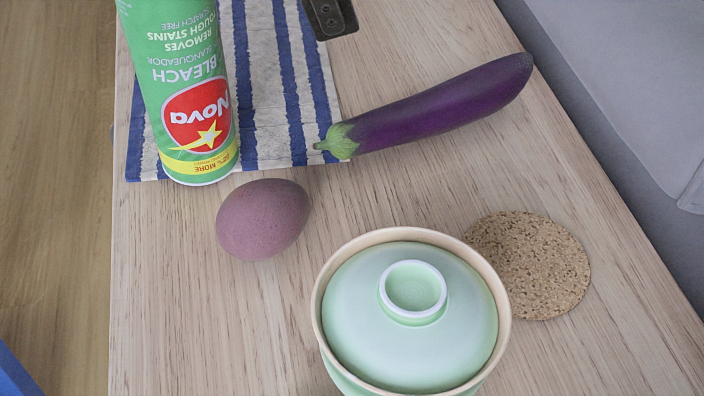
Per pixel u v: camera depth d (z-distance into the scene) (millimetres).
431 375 362
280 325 464
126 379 435
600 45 586
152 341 453
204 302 475
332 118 602
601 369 446
